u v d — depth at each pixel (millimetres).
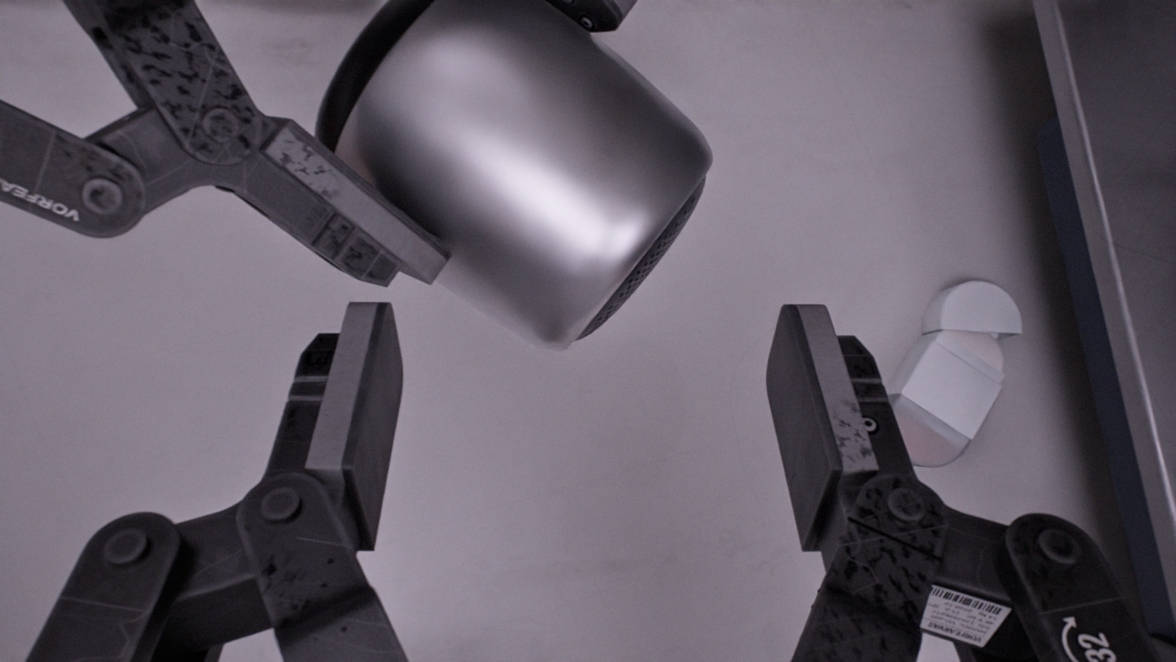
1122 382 270
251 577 115
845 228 345
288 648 98
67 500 310
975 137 353
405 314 327
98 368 316
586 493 325
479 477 323
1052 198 334
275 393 320
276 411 319
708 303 337
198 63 125
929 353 326
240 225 326
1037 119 356
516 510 322
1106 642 105
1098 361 323
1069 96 273
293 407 136
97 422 314
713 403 333
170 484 314
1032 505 338
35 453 311
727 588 325
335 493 125
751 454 332
